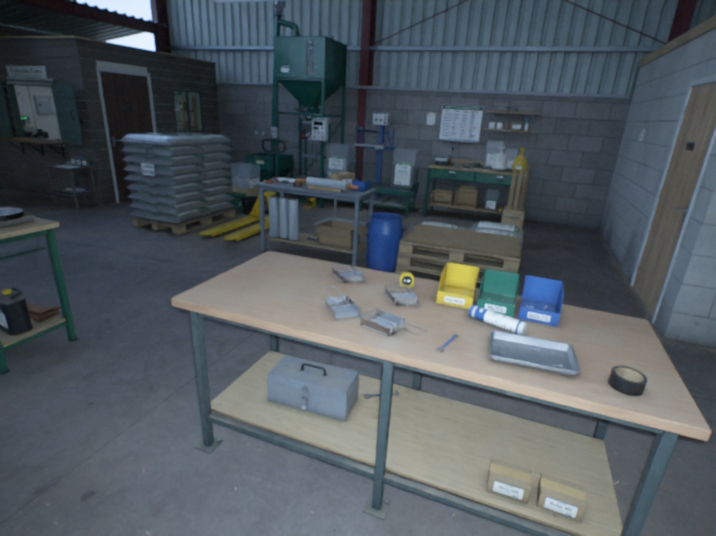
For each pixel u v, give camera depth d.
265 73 8.679
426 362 1.486
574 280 4.769
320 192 4.560
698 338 3.467
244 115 8.816
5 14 7.603
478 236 4.633
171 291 3.924
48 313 2.946
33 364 2.752
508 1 6.815
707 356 3.313
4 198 7.004
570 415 2.555
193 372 2.762
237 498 1.894
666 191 4.136
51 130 9.035
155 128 7.568
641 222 4.763
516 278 2.020
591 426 2.471
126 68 6.877
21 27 8.455
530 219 7.424
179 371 2.764
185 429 2.277
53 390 2.520
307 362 2.254
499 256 4.067
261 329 1.790
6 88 6.861
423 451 1.927
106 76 6.568
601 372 1.474
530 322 1.813
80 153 6.716
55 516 1.767
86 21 8.358
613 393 1.362
